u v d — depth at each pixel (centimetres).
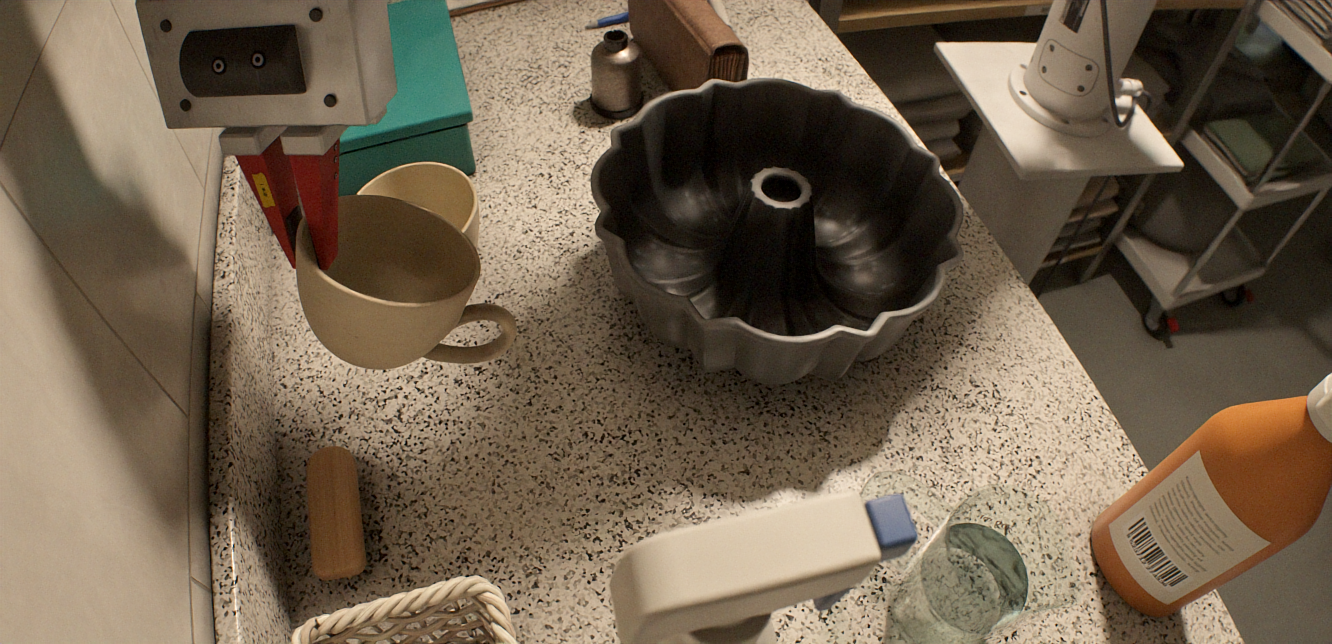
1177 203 159.5
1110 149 71.8
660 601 20.3
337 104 32.8
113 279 34.5
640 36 75.5
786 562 20.6
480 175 66.6
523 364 55.4
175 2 29.5
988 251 63.0
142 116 41.4
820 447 52.1
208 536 39.1
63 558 24.6
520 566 46.8
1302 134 142.1
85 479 27.8
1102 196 154.2
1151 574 42.0
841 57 78.5
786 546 20.8
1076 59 67.5
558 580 46.4
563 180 66.3
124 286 35.7
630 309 58.4
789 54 78.4
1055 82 70.8
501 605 38.4
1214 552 37.0
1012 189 80.3
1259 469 32.8
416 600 38.4
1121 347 168.9
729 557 20.7
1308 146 139.3
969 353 56.9
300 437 51.4
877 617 45.3
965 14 98.5
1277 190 131.4
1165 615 44.0
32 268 26.8
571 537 48.0
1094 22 63.8
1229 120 141.7
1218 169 135.8
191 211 47.9
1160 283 160.1
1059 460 51.7
